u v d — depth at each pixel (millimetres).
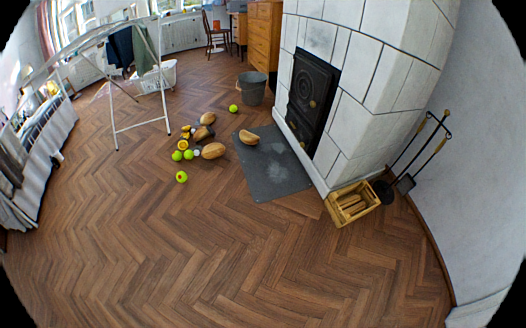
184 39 2737
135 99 1518
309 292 606
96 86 2230
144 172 995
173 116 1388
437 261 578
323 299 578
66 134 1172
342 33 472
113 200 836
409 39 275
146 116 1403
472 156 404
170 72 1618
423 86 454
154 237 735
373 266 656
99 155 1073
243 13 1695
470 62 268
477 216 353
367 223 819
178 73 2070
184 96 1616
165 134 1235
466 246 388
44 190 704
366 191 955
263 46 1522
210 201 898
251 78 1480
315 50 654
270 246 755
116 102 1648
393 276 606
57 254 462
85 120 1443
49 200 699
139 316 440
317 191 957
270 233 798
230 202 900
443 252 561
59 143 1042
